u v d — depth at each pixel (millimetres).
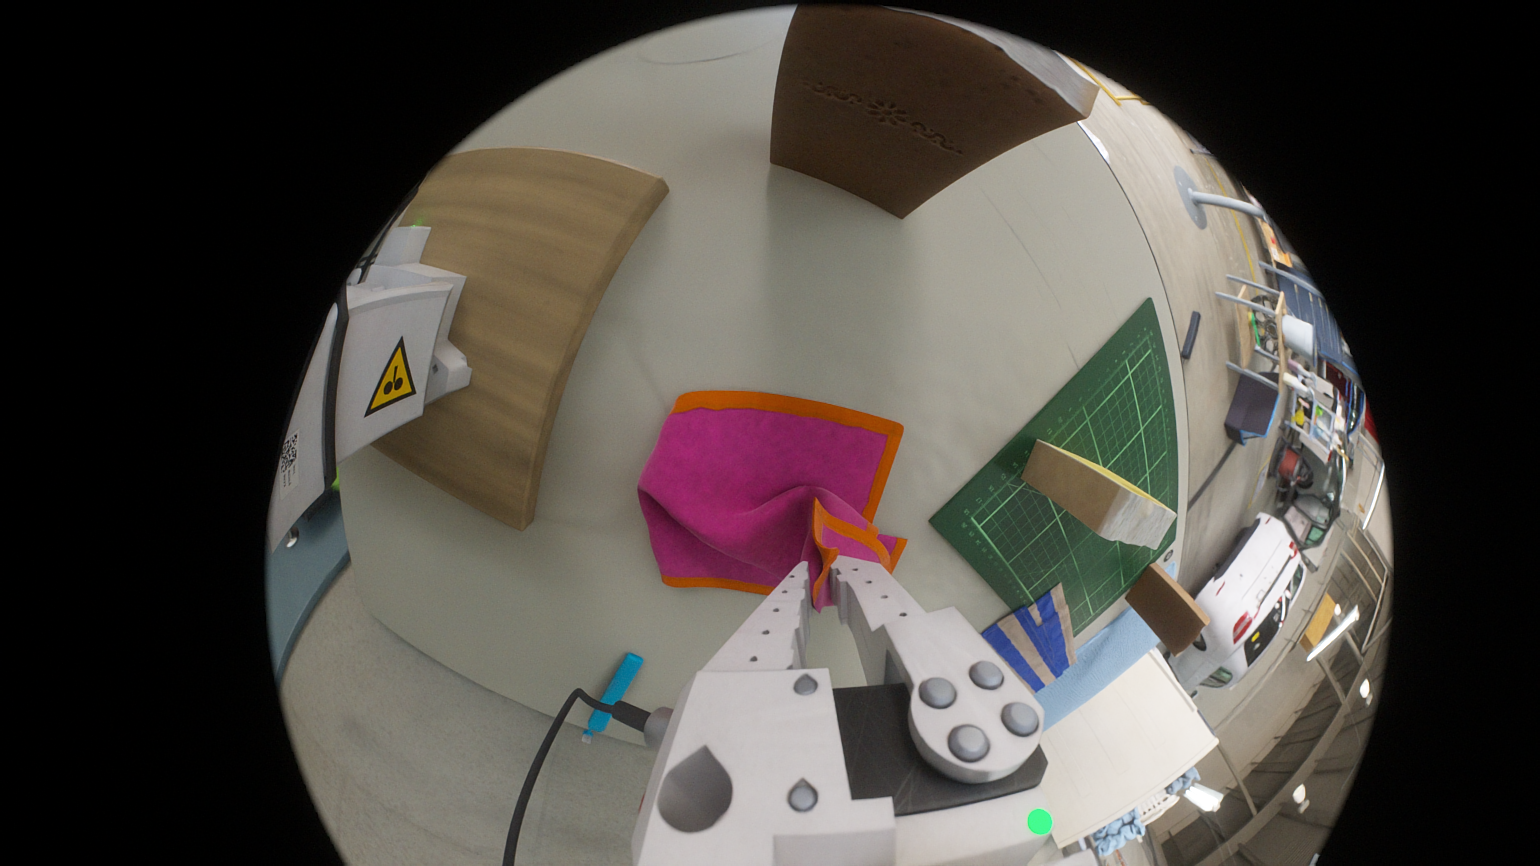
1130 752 636
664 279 82
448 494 100
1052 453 139
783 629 80
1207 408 1040
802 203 73
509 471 98
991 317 110
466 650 165
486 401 77
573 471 119
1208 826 4146
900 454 148
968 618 244
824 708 51
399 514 89
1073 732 809
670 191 59
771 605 91
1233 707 3886
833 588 112
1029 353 122
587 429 110
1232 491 1640
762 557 151
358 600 100
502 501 104
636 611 177
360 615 99
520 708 220
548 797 188
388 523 87
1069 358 124
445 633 150
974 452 154
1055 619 272
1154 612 258
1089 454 161
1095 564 235
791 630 79
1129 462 170
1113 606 306
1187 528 1759
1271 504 2258
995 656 53
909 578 202
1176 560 289
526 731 211
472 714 175
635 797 252
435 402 64
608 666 204
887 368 121
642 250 72
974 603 234
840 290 98
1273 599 1348
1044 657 319
